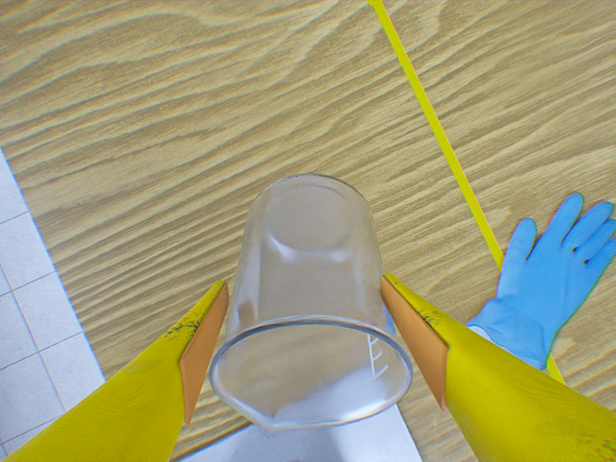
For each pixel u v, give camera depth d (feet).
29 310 4.242
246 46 1.812
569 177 1.843
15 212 4.285
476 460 1.764
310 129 1.806
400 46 1.840
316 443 1.709
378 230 1.796
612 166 1.854
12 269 4.255
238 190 1.780
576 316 1.813
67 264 1.735
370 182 1.805
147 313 1.738
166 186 1.768
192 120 1.786
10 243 4.267
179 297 1.747
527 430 0.218
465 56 1.851
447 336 0.333
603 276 1.827
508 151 1.837
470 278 1.802
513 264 1.776
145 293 1.742
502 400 0.245
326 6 1.836
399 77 1.834
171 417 0.286
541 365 1.784
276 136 1.798
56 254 1.735
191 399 0.328
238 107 1.797
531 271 1.772
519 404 0.235
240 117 1.796
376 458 1.716
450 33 1.853
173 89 1.790
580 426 0.211
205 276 1.756
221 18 1.814
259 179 1.786
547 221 1.829
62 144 1.758
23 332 4.229
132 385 0.268
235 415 1.732
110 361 1.722
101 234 1.747
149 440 0.243
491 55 1.856
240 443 1.697
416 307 0.406
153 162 1.771
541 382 0.255
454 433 1.766
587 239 1.808
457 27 1.856
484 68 1.852
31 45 1.774
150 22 1.800
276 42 1.819
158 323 1.738
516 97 1.851
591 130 1.858
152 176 1.767
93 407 0.244
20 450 0.208
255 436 1.701
